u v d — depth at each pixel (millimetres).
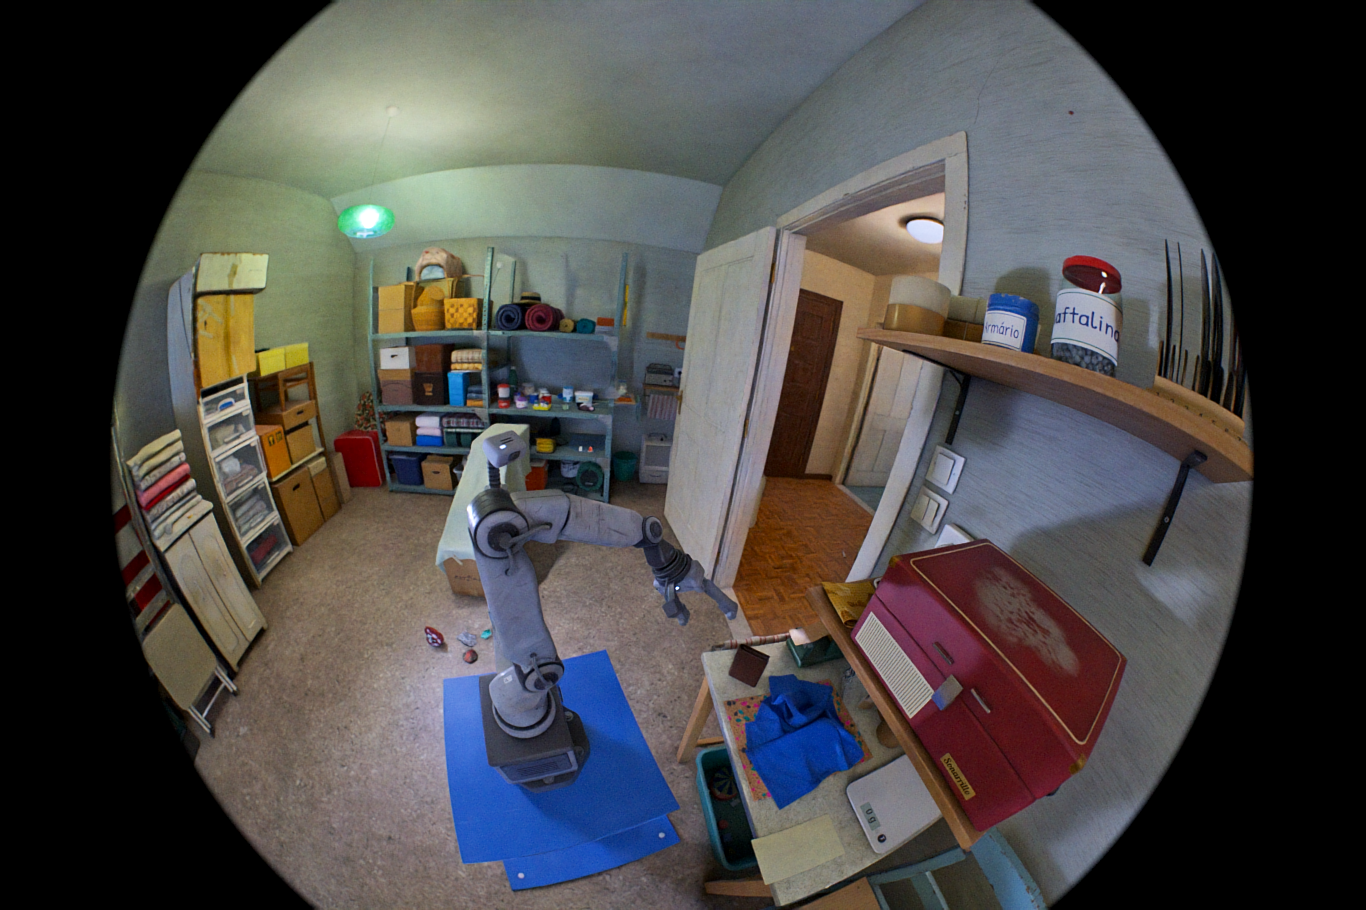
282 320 1269
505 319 2068
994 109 238
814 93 834
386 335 1829
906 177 566
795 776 444
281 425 1193
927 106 400
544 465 2649
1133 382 173
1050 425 335
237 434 802
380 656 1026
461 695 623
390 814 446
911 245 1944
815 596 491
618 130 1392
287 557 1220
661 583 531
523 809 414
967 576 309
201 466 544
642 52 730
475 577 1528
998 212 353
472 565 1497
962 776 165
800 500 3352
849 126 709
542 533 375
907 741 249
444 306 1911
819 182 945
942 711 224
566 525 393
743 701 617
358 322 2237
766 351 1466
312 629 935
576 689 737
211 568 436
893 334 411
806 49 593
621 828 424
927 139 451
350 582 1324
